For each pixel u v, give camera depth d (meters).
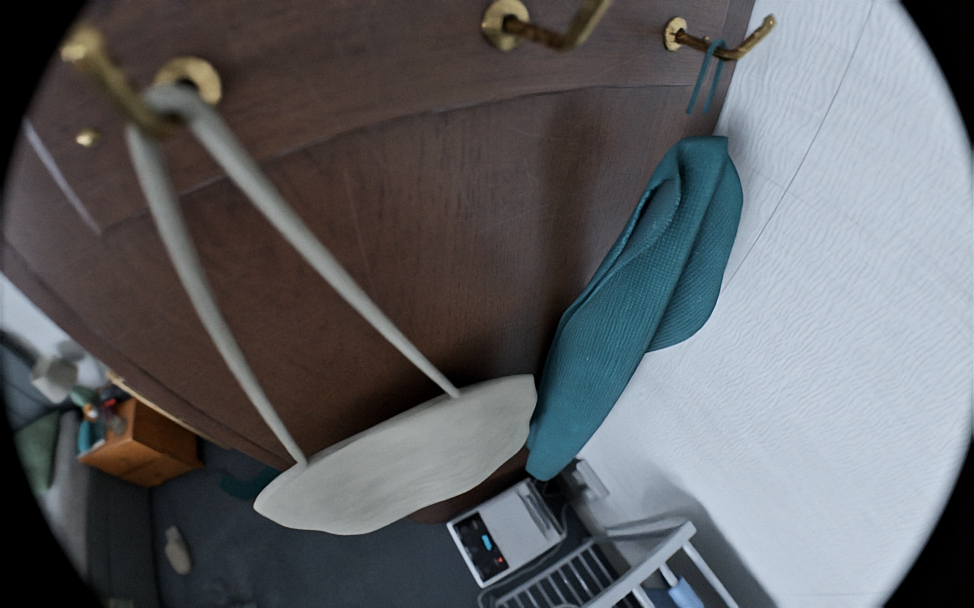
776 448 0.372
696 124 0.283
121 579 0.707
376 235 0.196
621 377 0.386
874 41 0.140
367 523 0.425
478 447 0.370
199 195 0.123
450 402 0.281
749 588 0.468
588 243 0.326
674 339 0.357
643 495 0.768
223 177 0.125
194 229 0.131
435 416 0.276
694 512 0.589
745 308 0.370
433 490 0.449
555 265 0.321
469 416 0.299
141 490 1.107
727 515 0.496
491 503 0.944
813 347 0.295
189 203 0.122
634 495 0.813
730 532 0.497
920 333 0.180
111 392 0.973
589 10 0.089
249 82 0.098
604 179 0.270
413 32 0.117
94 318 0.118
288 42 0.096
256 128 0.111
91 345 0.125
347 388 0.283
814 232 0.261
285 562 1.103
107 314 0.122
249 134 0.111
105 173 0.082
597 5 0.086
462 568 1.154
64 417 0.860
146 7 0.059
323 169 0.151
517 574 1.138
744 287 0.363
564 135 0.216
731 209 0.220
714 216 0.232
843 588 0.268
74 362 0.907
